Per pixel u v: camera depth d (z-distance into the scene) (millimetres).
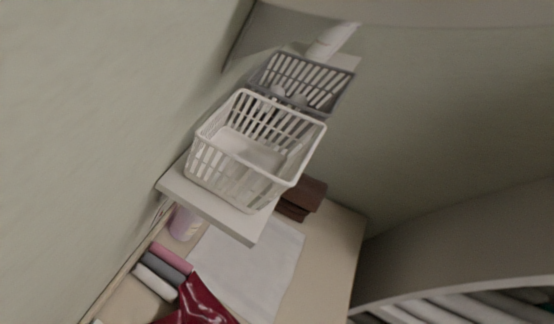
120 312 981
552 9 313
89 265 563
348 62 1064
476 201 1216
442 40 1075
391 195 1320
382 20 337
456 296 1164
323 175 1405
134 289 1034
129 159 395
